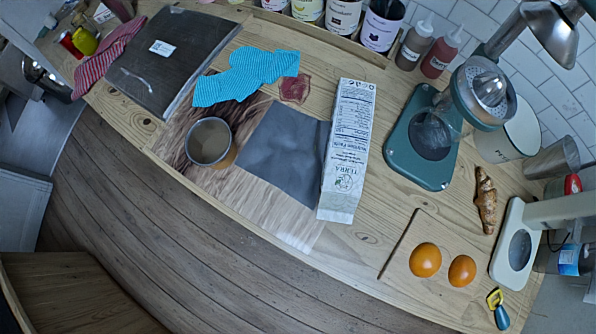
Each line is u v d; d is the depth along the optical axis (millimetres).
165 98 518
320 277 1264
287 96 529
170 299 1219
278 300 1232
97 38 625
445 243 431
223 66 554
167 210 1357
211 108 524
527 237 408
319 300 1237
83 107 1570
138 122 523
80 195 1377
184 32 572
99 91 556
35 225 1231
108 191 1385
